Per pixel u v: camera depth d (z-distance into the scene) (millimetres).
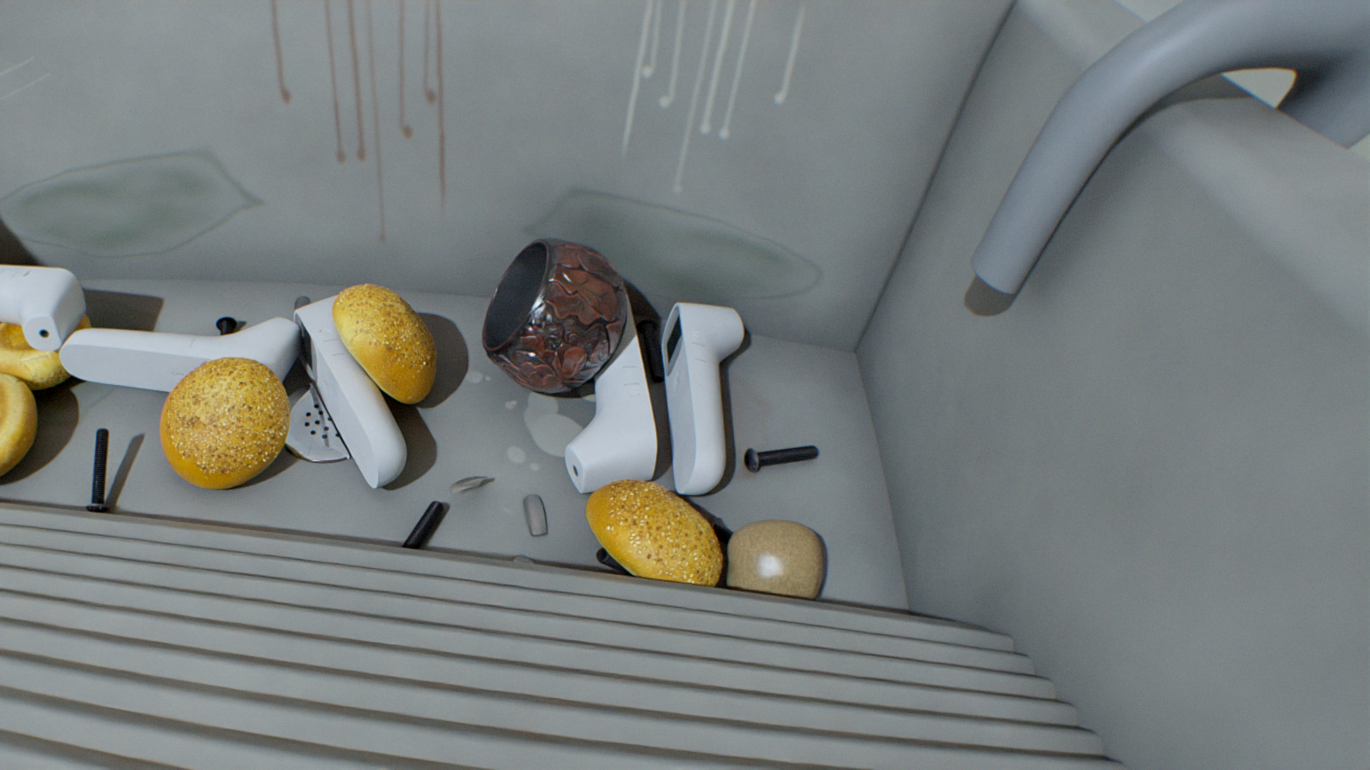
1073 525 252
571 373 427
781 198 407
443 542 420
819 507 429
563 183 431
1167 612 196
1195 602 184
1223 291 179
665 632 274
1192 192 191
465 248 484
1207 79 212
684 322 449
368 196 460
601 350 419
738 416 463
